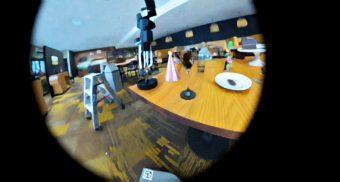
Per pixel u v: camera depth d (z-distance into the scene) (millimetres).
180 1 1992
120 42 7556
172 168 165
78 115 704
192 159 180
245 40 171
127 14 2988
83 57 6494
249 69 126
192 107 153
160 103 220
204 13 2454
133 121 805
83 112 826
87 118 680
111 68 1858
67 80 1962
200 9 2178
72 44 3687
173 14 2849
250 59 185
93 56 7480
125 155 307
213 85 203
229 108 78
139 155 318
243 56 248
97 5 1710
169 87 324
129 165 214
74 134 333
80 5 1288
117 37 6174
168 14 2845
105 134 521
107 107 1129
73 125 457
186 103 180
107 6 1989
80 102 1132
